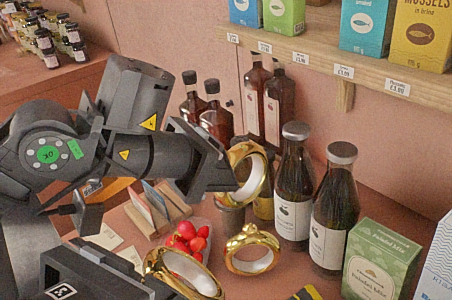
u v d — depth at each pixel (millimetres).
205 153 410
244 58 985
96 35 1893
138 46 1523
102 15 1698
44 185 350
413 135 679
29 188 345
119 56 371
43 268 290
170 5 1175
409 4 396
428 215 730
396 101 677
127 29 1538
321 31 561
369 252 514
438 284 441
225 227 734
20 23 1848
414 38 408
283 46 539
